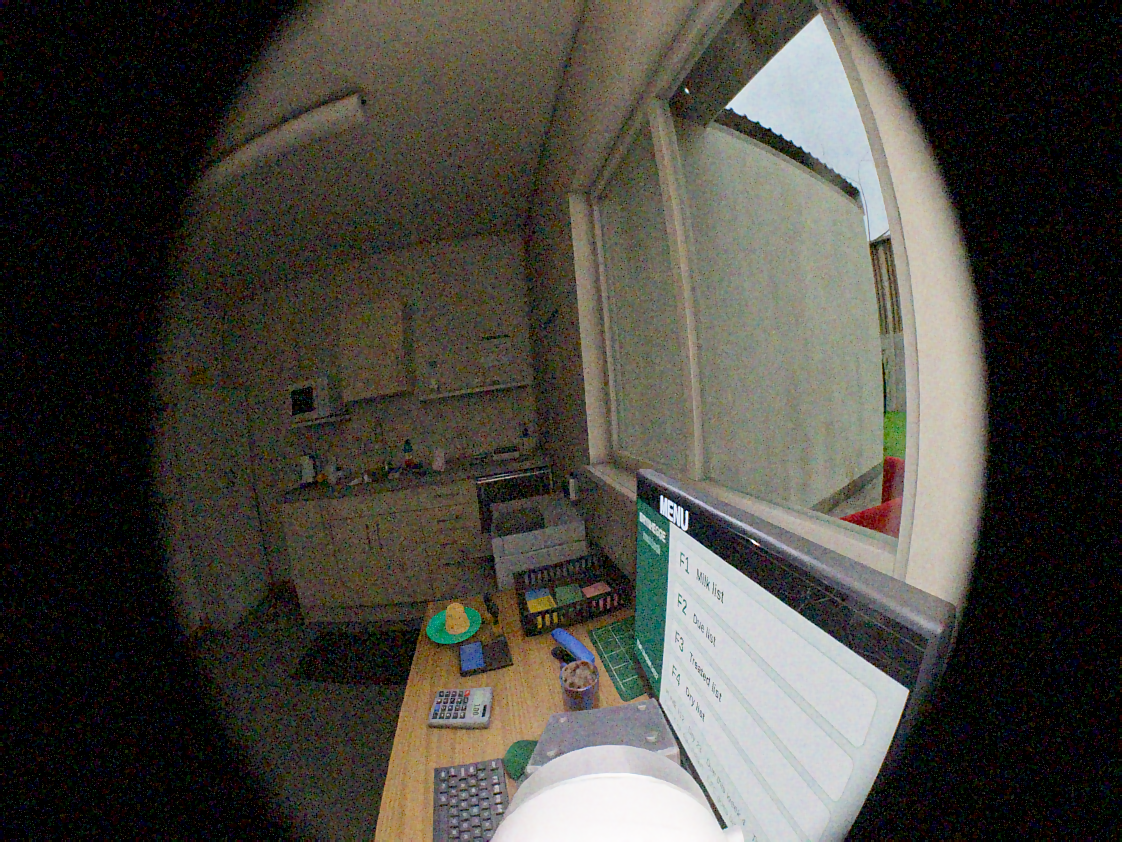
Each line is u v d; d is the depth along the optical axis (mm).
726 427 2368
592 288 1454
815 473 2706
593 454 1485
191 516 1471
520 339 2965
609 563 1131
